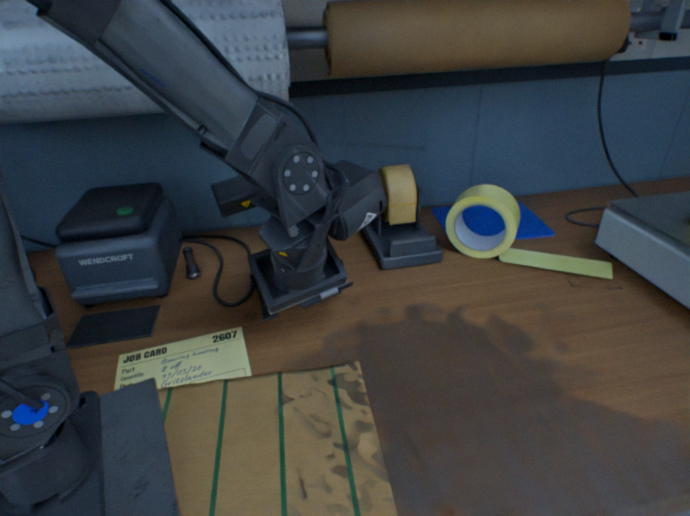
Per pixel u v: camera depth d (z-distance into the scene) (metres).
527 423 0.430
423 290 0.629
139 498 0.366
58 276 0.694
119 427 0.428
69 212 0.594
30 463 0.328
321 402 0.459
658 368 0.486
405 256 0.673
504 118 0.824
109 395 0.464
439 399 0.459
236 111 0.325
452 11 0.533
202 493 0.378
